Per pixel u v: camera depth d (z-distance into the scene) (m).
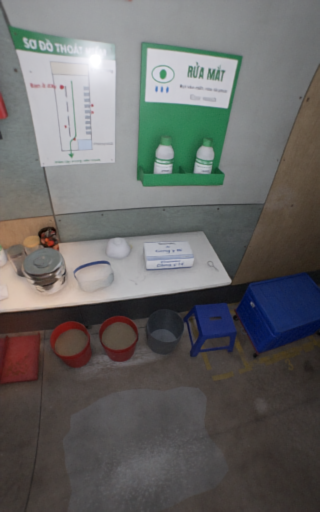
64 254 1.092
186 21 0.642
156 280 1.020
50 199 0.979
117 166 0.947
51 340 1.415
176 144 0.921
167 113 0.824
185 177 0.944
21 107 0.702
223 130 0.914
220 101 0.824
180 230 1.273
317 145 1.060
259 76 0.791
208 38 0.681
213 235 1.355
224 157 1.019
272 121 0.931
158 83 0.740
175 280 1.028
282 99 0.868
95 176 0.955
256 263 1.653
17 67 0.631
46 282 0.847
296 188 1.237
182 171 0.968
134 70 0.705
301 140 1.023
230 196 1.184
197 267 1.096
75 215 1.062
